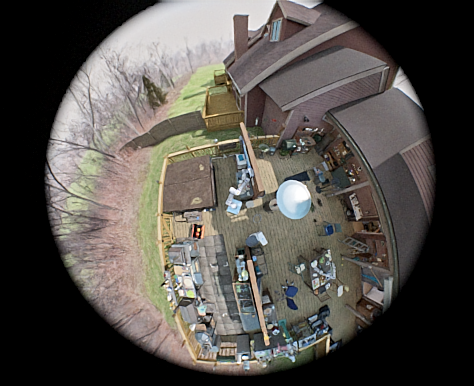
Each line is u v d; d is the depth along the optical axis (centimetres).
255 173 223.9
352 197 285.1
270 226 337.6
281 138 404.9
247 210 363.6
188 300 162.6
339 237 293.6
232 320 184.0
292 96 224.2
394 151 109.1
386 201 116.4
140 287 254.5
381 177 134.6
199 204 283.2
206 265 282.8
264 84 306.8
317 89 179.6
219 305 214.5
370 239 188.6
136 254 337.8
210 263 286.5
